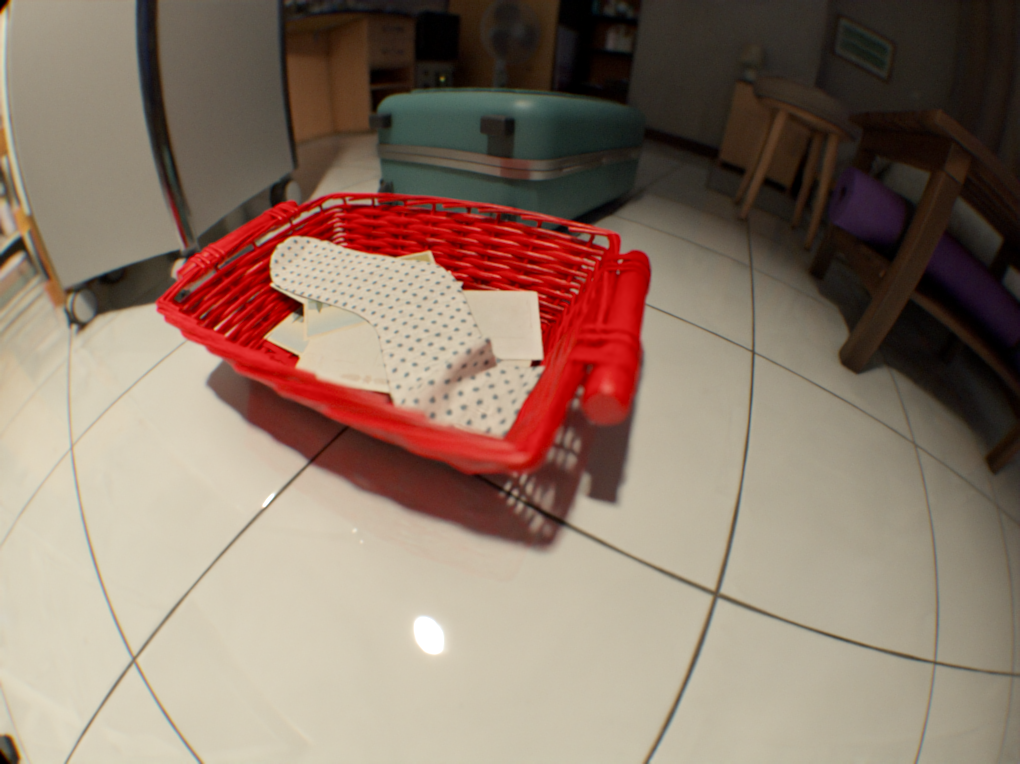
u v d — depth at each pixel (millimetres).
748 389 331
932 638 117
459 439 142
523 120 361
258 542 190
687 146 1871
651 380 329
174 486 202
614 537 221
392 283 330
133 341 318
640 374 334
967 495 218
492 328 308
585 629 178
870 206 323
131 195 241
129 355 299
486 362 276
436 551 207
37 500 128
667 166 1223
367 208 373
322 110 1513
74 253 248
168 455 220
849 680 124
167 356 304
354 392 158
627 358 171
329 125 1615
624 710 141
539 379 262
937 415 328
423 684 148
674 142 1898
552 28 1581
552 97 375
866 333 335
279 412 270
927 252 224
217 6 184
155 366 291
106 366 280
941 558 171
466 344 292
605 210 670
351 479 236
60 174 153
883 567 183
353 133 1593
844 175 366
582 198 536
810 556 203
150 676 95
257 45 318
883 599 163
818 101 460
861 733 87
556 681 155
